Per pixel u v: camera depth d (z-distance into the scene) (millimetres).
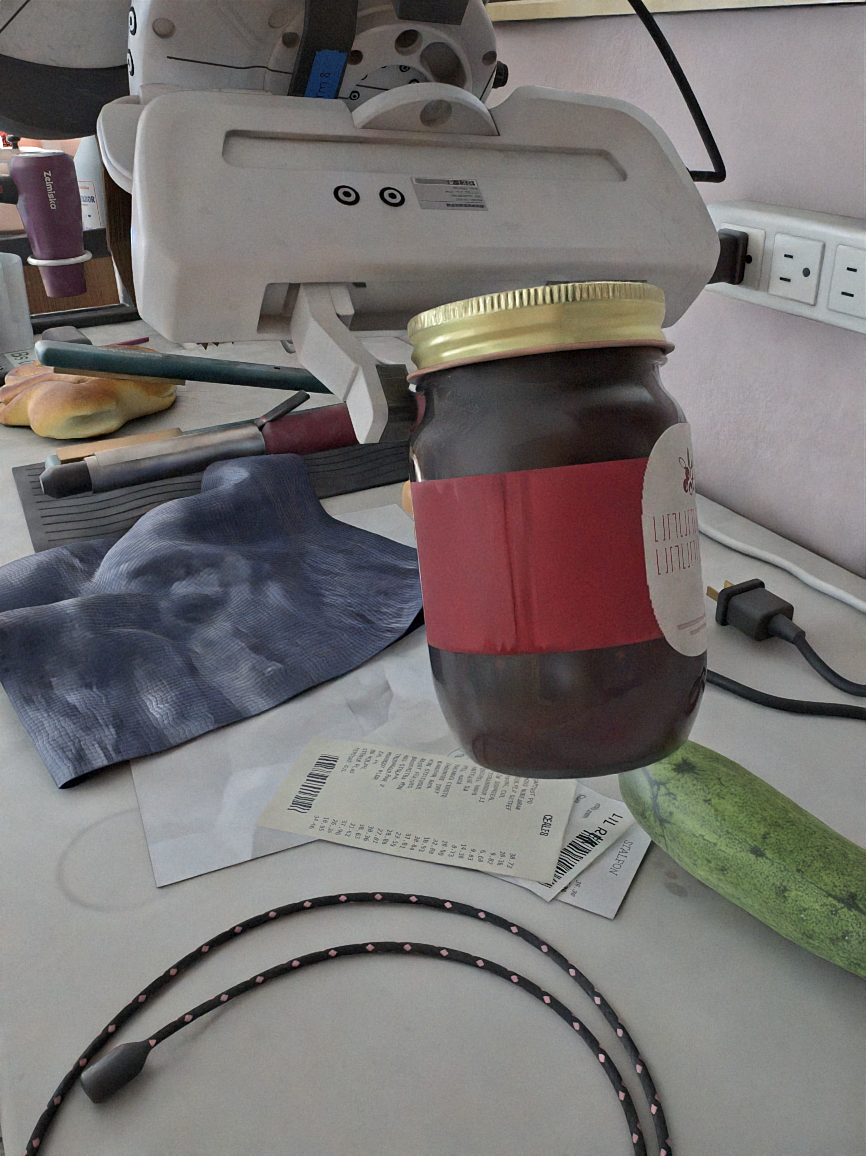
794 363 603
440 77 362
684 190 350
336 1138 294
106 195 879
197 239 277
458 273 307
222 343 1135
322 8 317
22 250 1376
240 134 304
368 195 306
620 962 347
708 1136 292
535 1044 320
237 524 617
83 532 660
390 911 370
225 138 301
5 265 1374
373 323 322
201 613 544
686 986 338
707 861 354
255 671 502
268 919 365
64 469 652
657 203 347
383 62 339
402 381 288
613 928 360
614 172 353
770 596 529
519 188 329
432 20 318
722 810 353
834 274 523
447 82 361
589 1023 326
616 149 354
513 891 377
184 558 569
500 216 320
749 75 580
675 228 344
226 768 444
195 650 524
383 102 315
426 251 302
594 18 687
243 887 382
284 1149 291
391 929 362
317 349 294
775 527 652
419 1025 327
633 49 661
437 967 347
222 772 442
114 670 494
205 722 468
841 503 597
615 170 353
